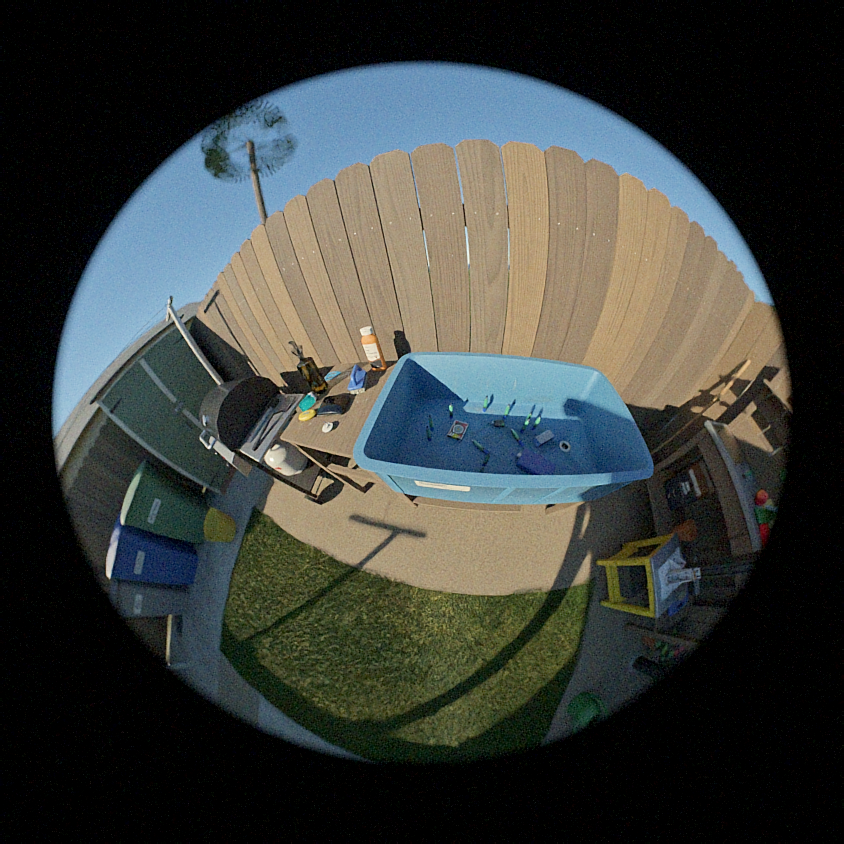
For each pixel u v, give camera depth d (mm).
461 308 587
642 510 550
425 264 471
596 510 735
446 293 550
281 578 643
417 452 741
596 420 568
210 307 581
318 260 464
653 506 394
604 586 347
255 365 1076
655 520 334
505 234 322
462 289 525
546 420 747
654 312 243
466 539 853
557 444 651
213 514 779
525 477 342
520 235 308
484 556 761
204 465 956
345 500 1106
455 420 806
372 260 473
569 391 688
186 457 744
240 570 582
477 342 690
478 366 726
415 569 759
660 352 334
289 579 652
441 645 374
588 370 568
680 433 422
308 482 1073
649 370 434
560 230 238
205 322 692
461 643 371
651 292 198
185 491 743
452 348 741
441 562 775
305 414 584
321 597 596
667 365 343
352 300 620
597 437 550
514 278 440
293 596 559
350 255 455
